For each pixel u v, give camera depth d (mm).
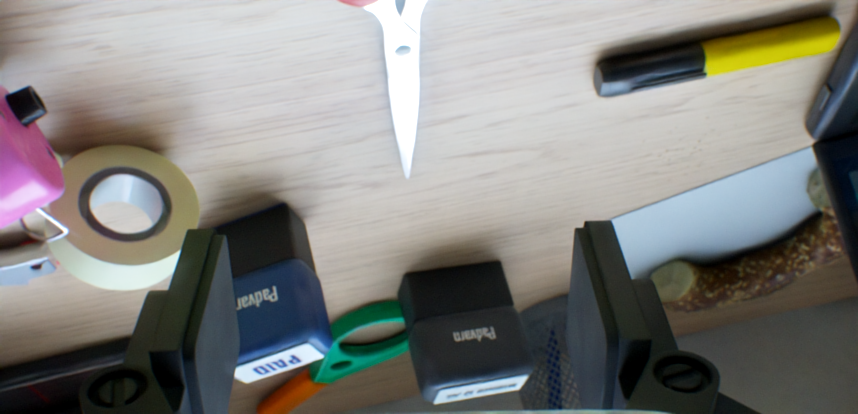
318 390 652
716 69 436
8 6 323
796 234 641
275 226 462
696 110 488
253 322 442
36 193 322
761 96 491
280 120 412
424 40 390
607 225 200
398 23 369
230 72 378
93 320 523
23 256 436
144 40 352
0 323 502
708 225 609
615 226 577
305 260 463
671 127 496
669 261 643
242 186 448
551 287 635
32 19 331
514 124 459
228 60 372
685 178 548
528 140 474
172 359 169
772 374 787
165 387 172
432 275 565
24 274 442
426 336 543
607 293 181
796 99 503
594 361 185
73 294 494
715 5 417
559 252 592
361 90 408
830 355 797
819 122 502
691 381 165
